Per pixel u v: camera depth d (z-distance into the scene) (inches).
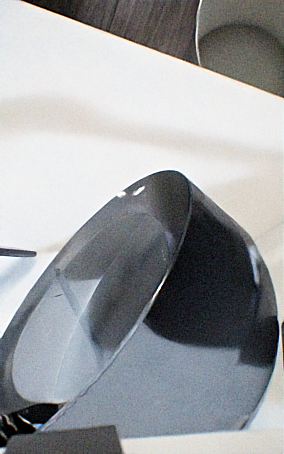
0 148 6.27
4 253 5.92
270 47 34.97
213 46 34.79
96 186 6.38
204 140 6.37
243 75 35.11
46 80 6.20
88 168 6.35
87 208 6.40
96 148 6.32
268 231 6.54
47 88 6.21
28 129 6.26
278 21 32.91
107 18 34.42
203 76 6.27
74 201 6.39
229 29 34.71
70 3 34.20
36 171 6.32
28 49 6.15
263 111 6.36
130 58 6.21
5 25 6.10
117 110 6.28
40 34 6.13
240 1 30.88
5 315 6.52
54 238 6.43
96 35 6.16
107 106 6.27
